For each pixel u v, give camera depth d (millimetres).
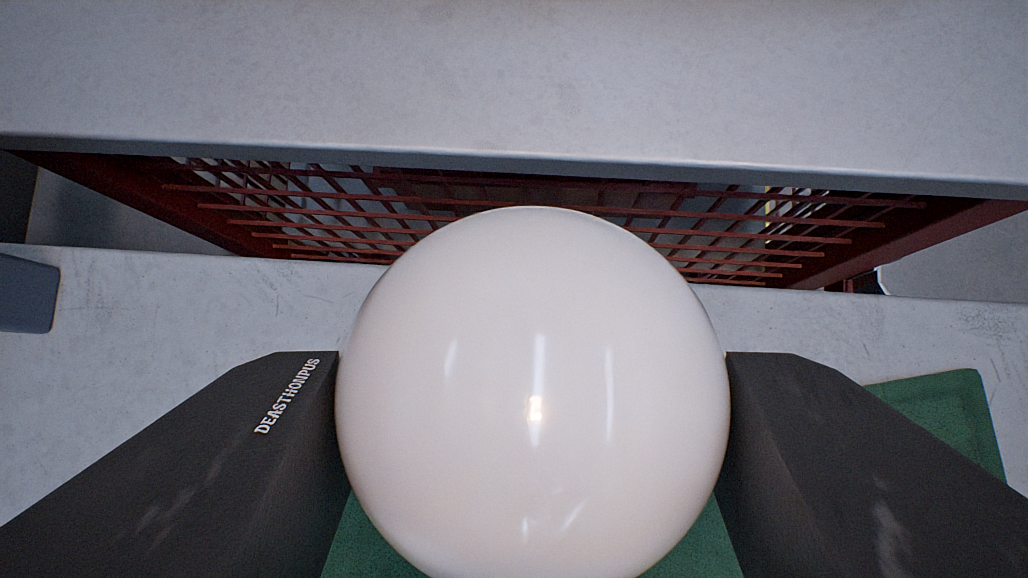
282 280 294
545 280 85
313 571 95
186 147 314
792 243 635
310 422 94
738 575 264
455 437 80
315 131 303
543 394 79
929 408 270
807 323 280
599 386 80
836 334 278
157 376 290
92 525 74
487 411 79
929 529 71
